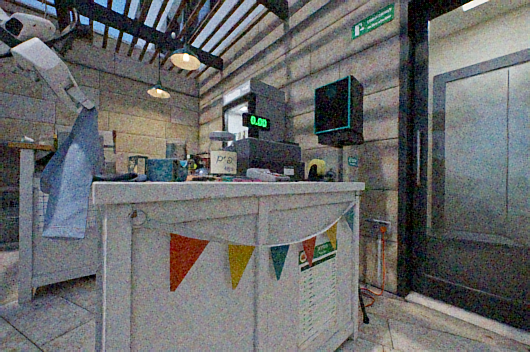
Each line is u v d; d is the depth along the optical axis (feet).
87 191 1.383
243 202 2.063
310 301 2.878
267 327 2.272
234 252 1.909
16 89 9.044
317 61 6.958
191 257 1.639
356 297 3.672
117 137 11.432
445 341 3.648
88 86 10.620
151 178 1.737
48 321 4.035
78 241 5.242
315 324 2.960
